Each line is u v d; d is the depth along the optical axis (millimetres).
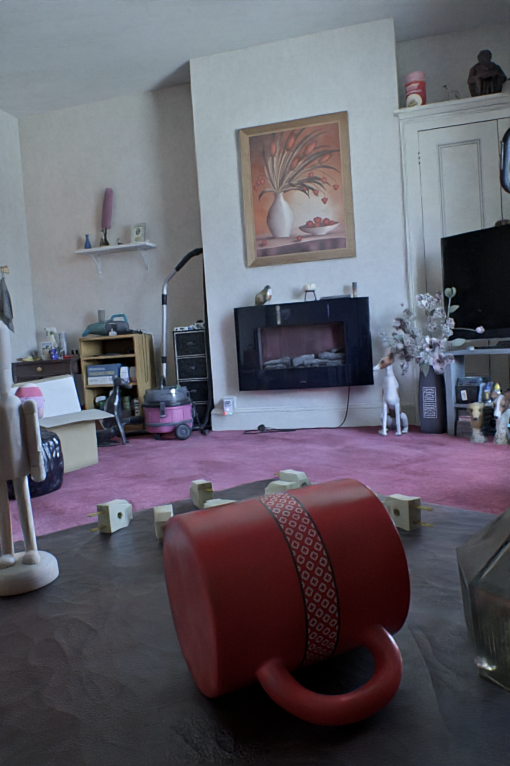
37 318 5172
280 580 250
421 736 230
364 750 226
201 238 4717
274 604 247
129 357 4923
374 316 4054
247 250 4223
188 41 4017
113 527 534
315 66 4035
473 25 4046
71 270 5048
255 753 230
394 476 2586
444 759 217
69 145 4967
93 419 3160
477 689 258
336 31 3980
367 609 264
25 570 411
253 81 4156
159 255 4823
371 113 3960
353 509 279
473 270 3497
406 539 458
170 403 4082
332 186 4046
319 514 274
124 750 240
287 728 243
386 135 3945
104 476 3016
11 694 290
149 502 2424
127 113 4807
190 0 3542
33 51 3997
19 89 4543
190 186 4709
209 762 228
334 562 261
